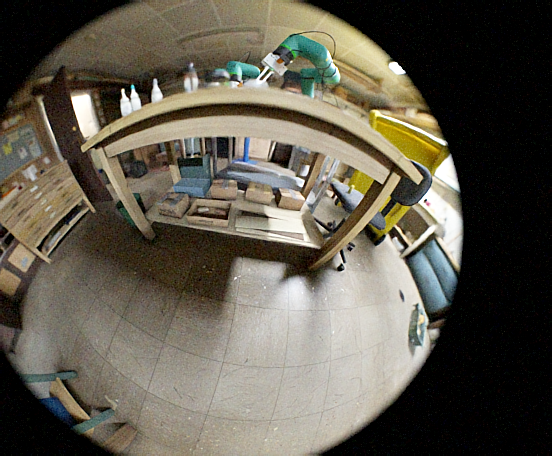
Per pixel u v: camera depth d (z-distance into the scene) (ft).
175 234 2.869
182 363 1.086
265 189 2.464
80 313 1.268
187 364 1.081
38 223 1.396
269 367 0.985
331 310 1.388
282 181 3.344
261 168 4.038
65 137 1.703
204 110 0.702
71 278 1.769
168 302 1.766
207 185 2.933
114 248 2.558
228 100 0.503
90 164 2.896
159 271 2.177
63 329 0.843
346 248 2.301
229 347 1.277
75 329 0.987
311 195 3.334
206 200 2.503
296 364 0.922
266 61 0.611
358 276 1.681
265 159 7.748
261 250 2.479
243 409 0.527
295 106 0.415
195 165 3.387
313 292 1.715
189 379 0.909
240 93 0.451
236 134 0.818
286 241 1.881
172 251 2.517
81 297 1.519
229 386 0.835
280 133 0.708
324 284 1.776
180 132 0.883
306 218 2.302
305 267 2.105
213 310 1.693
